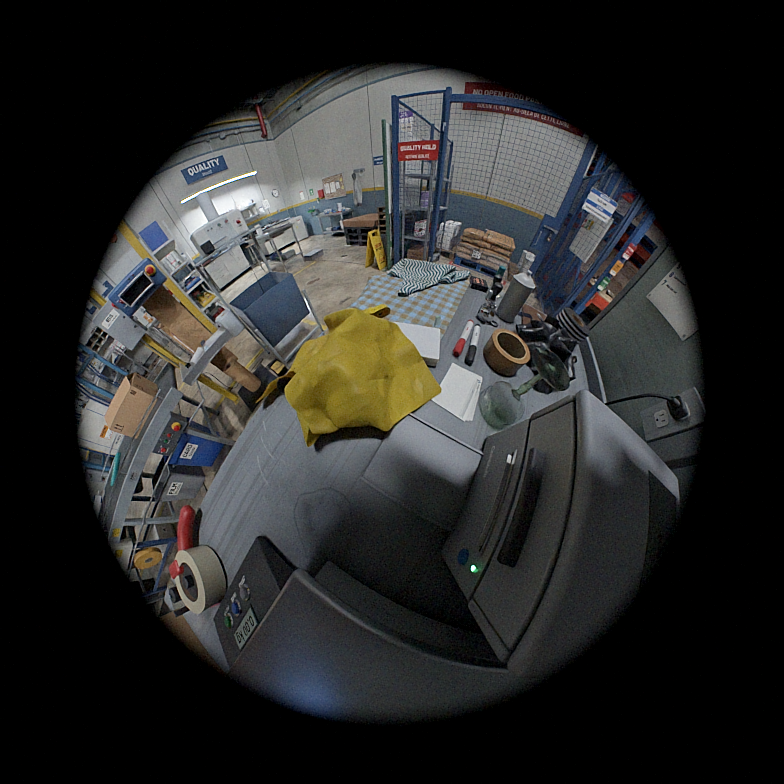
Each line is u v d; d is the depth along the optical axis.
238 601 0.095
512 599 0.050
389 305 0.410
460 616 0.122
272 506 0.204
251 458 0.239
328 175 2.411
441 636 0.090
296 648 0.054
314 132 1.345
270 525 0.189
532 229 1.786
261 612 0.088
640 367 0.143
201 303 1.568
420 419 0.250
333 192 2.838
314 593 0.090
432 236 1.545
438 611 0.131
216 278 2.629
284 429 0.265
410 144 0.719
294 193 3.051
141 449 0.358
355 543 0.185
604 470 0.054
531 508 0.085
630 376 0.170
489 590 0.070
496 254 1.933
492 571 0.081
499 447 0.188
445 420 0.266
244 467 0.230
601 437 0.064
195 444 0.806
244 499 0.204
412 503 0.201
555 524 0.061
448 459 0.226
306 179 2.579
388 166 0.986
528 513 0.084
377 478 0.218
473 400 0.278
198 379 0.873
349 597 0.116
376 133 1.338
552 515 0.067
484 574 0.088
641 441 0.054
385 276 0.491
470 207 2.118
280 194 2.877
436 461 0.226
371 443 0.253
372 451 0.247
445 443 0.237
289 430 0.264
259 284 1.097
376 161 1.909
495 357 0.289
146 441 0.390
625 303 0.184
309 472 0.232
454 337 0.352
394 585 0.155
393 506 0.210
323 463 0.239
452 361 0.321
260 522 0.189
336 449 0.249
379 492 0.219
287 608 0.078
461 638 0.088
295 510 0.204
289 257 2.534
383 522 0.199
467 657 0.053
